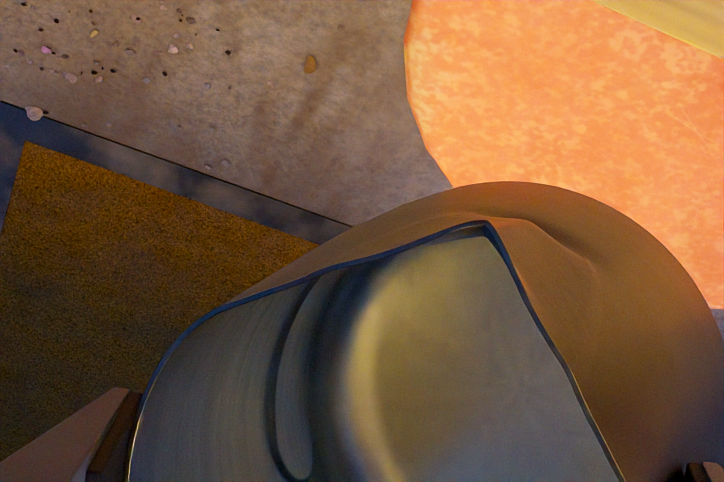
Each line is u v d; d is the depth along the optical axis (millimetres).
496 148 857
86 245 1693
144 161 1598
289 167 1576
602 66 807
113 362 1822
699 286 904
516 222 249
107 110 1564
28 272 1740
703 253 886
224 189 1607
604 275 259
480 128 849
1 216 1687
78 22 1490
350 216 1610
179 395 254
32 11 1490
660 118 825
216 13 1454
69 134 1590
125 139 1588
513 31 800
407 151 1533
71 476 212
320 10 1430
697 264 893
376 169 1557
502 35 803
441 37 810
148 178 1608
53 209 1662
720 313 1616
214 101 1531
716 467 248
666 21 417
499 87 827
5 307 1791
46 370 1861
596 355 233
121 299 1745
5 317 1804
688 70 800
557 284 238
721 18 413
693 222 871
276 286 233
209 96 1527
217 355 265
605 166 854
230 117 1542
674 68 801
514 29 799
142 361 1817
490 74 822
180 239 1660
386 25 1429
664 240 884
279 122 1535
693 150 836
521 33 800
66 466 216
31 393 1898
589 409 222
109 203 1640
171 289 1719
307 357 318
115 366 1832
